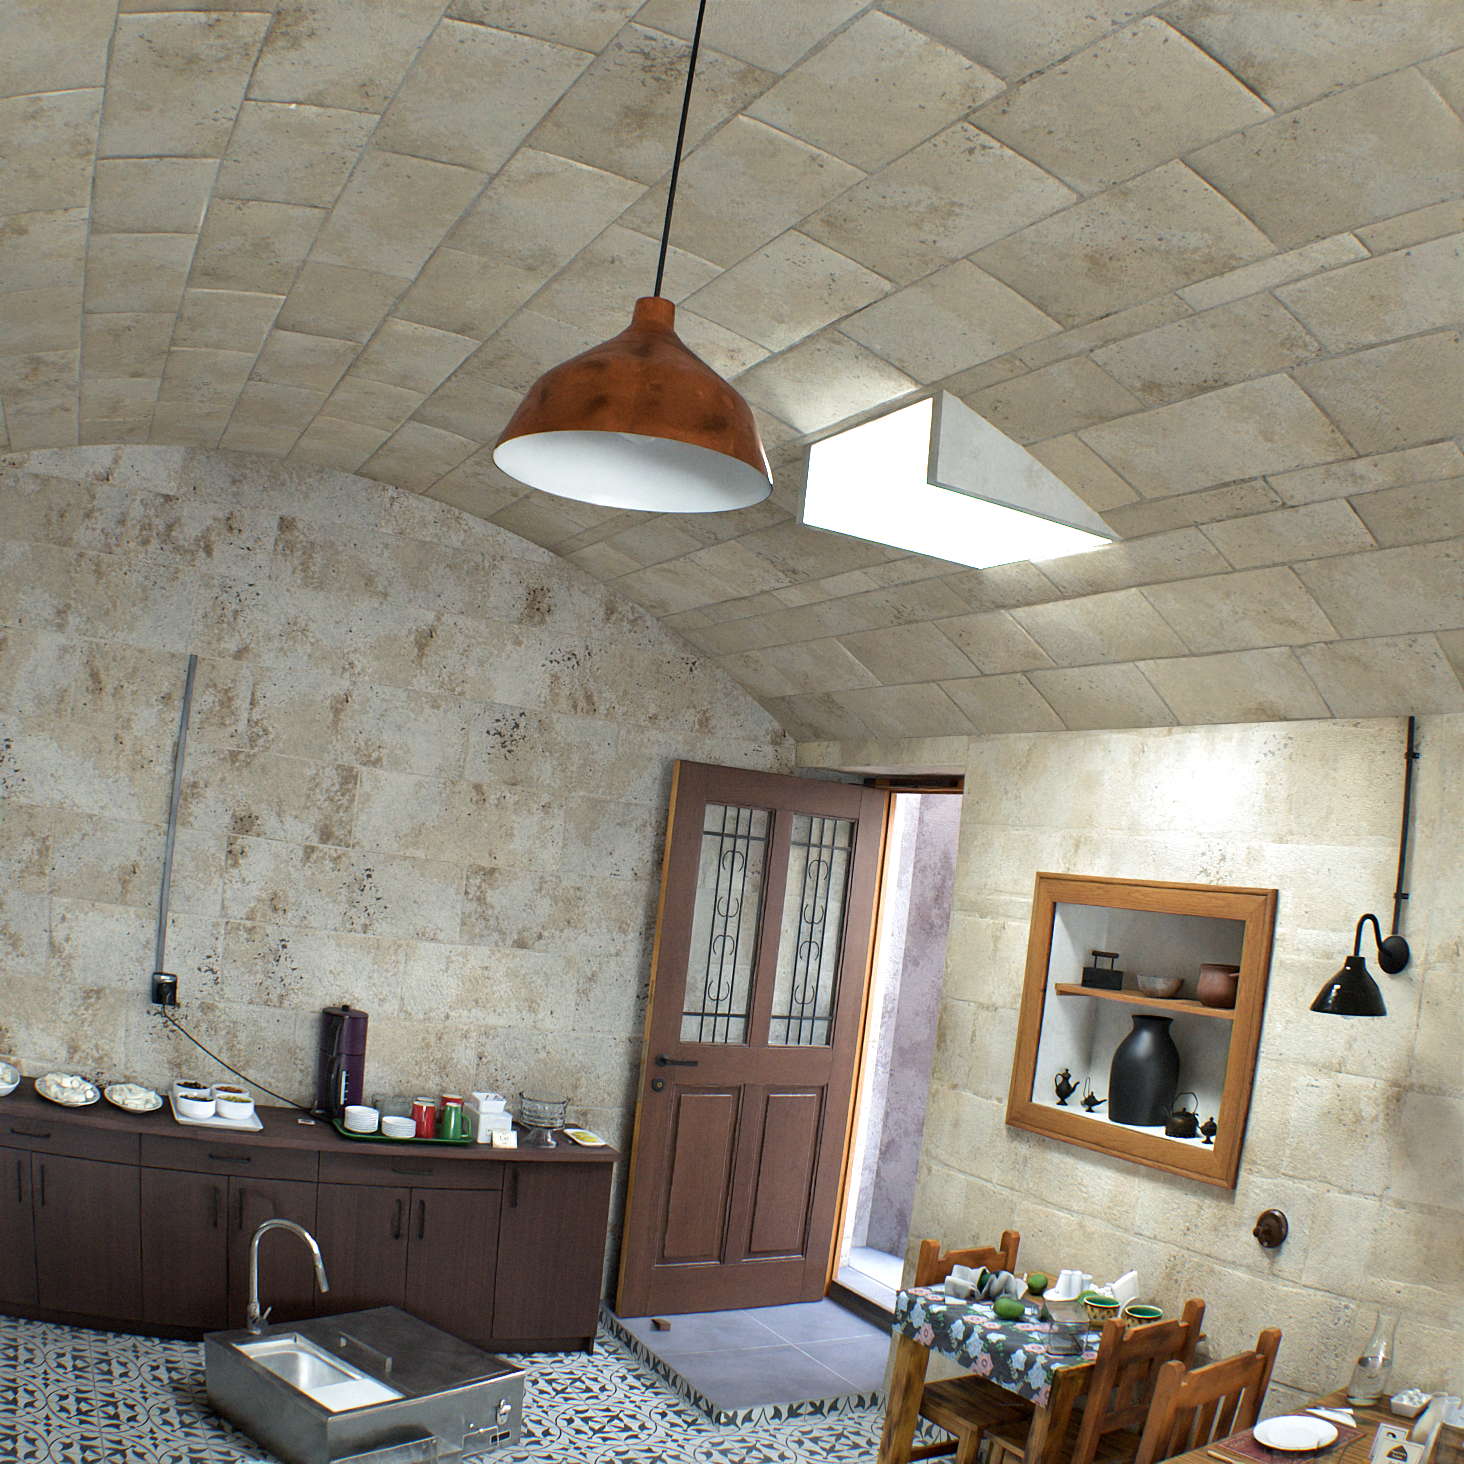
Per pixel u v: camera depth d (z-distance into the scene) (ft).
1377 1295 8.249
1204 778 11.054
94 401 11.648
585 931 15.971
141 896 13.520
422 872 15.055
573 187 7.468
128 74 5.609
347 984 14.591
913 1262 13.493
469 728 15.399
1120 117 5.604
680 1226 15.627
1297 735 10.171
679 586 15.156
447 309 9.623
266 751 14.261
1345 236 5.737
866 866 17.103
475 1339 13.913
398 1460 10.286
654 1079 15.502
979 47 5.404
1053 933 12.520
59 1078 12.361
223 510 14.087
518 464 4.785
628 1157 16.106
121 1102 12.433
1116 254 6.760
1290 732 10.243
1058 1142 11.911
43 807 13.037
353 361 10.989
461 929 15.256
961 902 13.868
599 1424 12.374
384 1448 10.170
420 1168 13.548
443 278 9.025
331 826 14.587
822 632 14.260
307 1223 12.919
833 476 10.619
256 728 14.213
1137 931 12.456
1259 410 7.524
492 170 7.318
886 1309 15.674
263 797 14.232
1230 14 4.573
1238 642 9.926
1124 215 6.389
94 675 13.359
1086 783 12.424
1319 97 4.879
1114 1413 8.970
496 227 8.115
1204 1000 10.902
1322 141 5.152
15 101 5.481
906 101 5.995
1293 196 5.645
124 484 13.546
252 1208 12.650
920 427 11.043
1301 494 8.029
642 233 7.981
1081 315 7.476
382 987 14.781
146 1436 9.699
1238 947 11.257
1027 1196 12.143
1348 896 9.441
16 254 7.591
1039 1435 8.953
